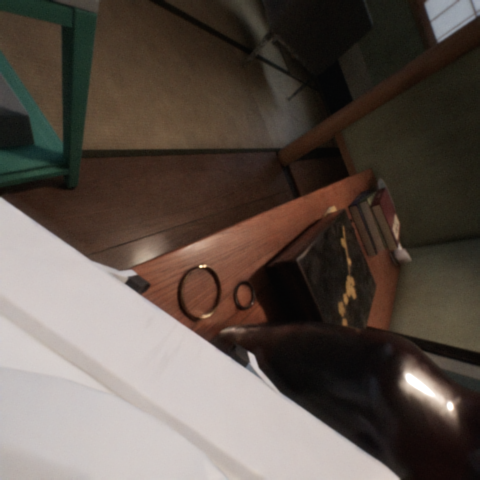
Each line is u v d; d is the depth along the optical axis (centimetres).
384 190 74.4
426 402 9.5
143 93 85.5
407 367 10.7
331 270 33.0
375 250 67.8
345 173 260.0
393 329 65.8
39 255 5.2
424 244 112.0
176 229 80.4
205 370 5.2
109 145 71.0
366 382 10.4
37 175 45.9
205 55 121.1
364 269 44.0
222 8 148.8
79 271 5.7
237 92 134.9
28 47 61.9
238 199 109.5
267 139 146.6
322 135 126.1
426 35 195.9
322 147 224.3
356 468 5.5
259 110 149.1
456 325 58.1
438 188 101.1
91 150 66.7
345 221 43.3
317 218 50.0
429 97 93.4
